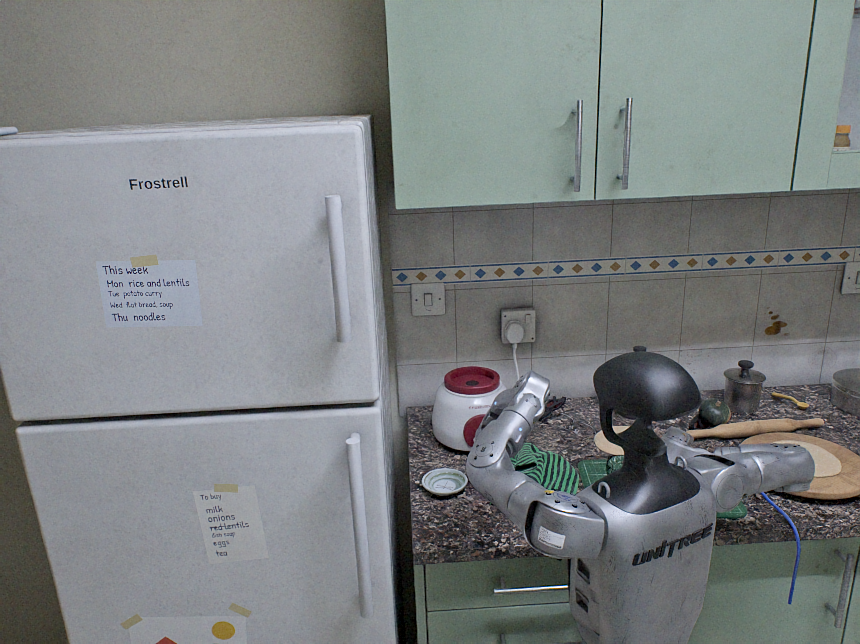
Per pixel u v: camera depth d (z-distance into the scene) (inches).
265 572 47.44
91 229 39.47
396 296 68.16
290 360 42.58
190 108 62.06
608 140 51.89
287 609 48.51
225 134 38.22
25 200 38.78
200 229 39.76
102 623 48.15
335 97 62.34
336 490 45.65
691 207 66.70
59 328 41.24
